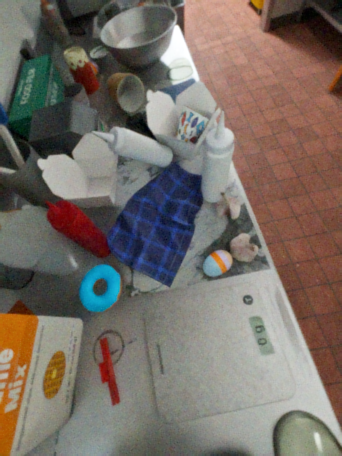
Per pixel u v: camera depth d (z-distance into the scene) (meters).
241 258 0.400
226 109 1.900
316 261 1.238
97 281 0.445
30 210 0.553
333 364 1.029
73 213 0.339
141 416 0.350
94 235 0.402
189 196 0.509
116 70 0.813
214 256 0.395
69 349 0.371
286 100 1.823
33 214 0.552
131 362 0.385
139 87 0.664
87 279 0.432
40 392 0.296
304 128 1.663
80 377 0.389
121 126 0.669
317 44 2.069
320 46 2.049
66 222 0.332
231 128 1.793
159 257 0.450
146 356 0.385
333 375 1.011
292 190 1.456
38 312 0.455
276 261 1.276
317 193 1.415
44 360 0.308
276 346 0.334
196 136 0.524
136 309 0.423
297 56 2.044
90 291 0.424
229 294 0.378
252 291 0.374
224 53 2.267
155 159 0.506
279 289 0.395
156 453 0.327
